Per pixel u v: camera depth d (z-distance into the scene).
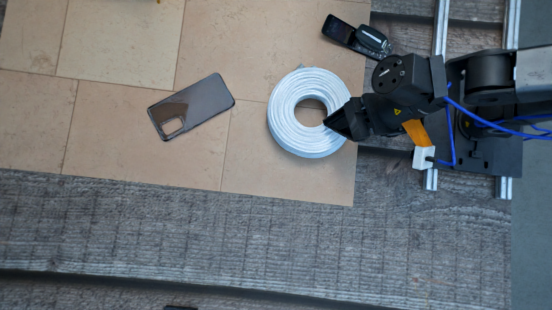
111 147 0.743
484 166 0.728
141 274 0.712
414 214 0.739
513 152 0.733
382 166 0.751
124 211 0.727
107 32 0.776
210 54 0.775
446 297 0.718
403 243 0.730
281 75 0.772
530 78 0.466
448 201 0.744
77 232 0.720
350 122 0.624
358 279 0.719
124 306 0.704
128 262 0.714
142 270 0.713
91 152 0.741
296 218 0.732
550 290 1.454
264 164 0.745
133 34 0.777
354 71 0.777
